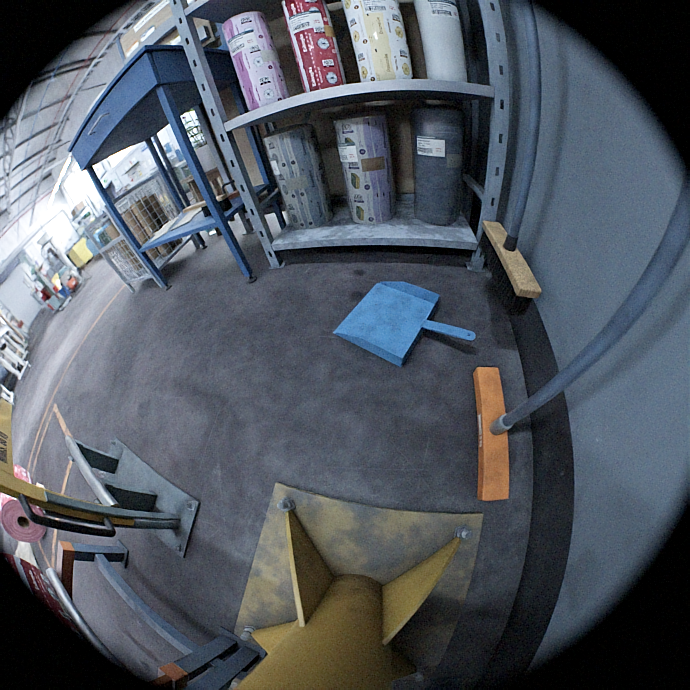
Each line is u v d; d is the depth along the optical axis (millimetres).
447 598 200
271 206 1118
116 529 341
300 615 137
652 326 91
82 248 3937
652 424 72
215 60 344
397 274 765
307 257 941
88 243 3409
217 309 851
